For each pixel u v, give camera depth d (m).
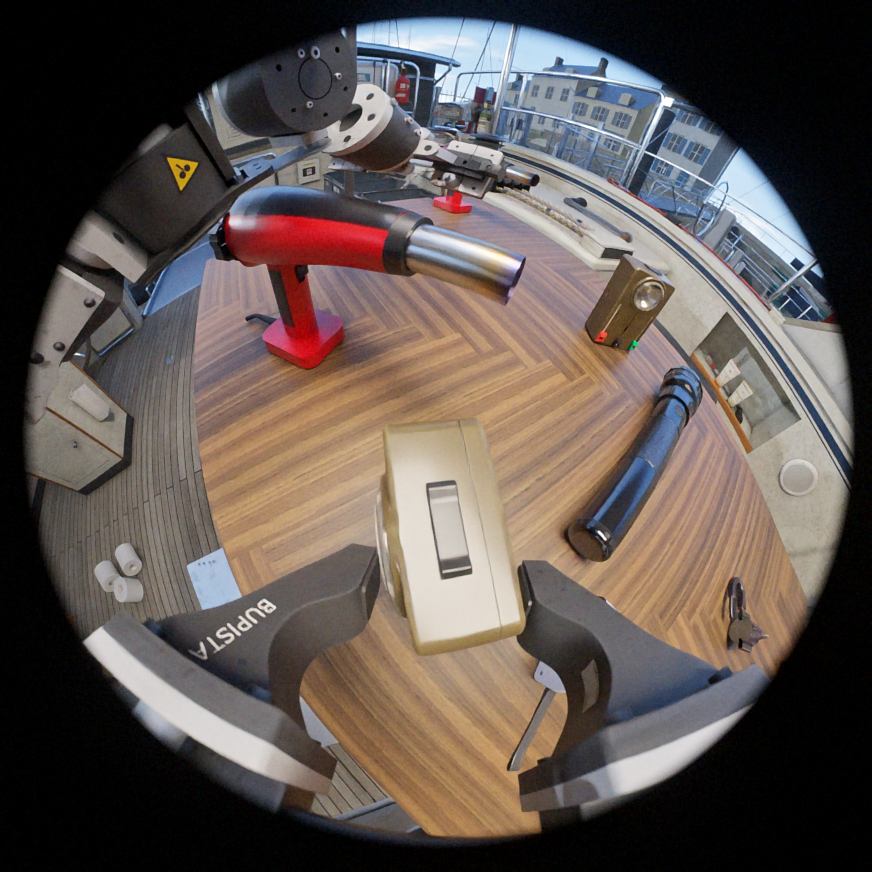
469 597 0.066
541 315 0.309
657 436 0.197
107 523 0.656
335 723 0.108
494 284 0.114
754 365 0.584
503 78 0.586
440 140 0.849
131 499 0.756
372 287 0.297
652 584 0.176
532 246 0.412
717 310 0.537
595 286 0.379
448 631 0.061
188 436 0.965
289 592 0.058
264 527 0.170
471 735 0.114
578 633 0.054
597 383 0.270
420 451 0.084
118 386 1.001
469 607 0.065
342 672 0.132
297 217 0.111
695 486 0.228
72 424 0.454
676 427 0.202
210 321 0.255
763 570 0.178
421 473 0.081
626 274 0.218
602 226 0.626
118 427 0.775
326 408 0.219
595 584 0.177
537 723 0.117
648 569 0.183
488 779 0.091
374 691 0.128
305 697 0.115
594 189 0.692
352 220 0.110
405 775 0.090
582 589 0.068
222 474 0.181
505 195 0.585
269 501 0.179
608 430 0.244
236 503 0.174
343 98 0.064
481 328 0.282
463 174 0.143
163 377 1.083
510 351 0.272
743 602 0.147
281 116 0.053
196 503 0.846
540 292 0.335
